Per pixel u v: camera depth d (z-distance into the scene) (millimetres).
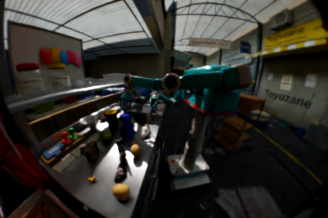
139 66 4162
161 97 809
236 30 3468
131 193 196
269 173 651
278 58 1804
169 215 537
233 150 1188
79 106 548
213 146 1347
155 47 2963
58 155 262
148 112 624
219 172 884
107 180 226
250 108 855
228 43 3656
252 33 2725
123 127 422
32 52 562
